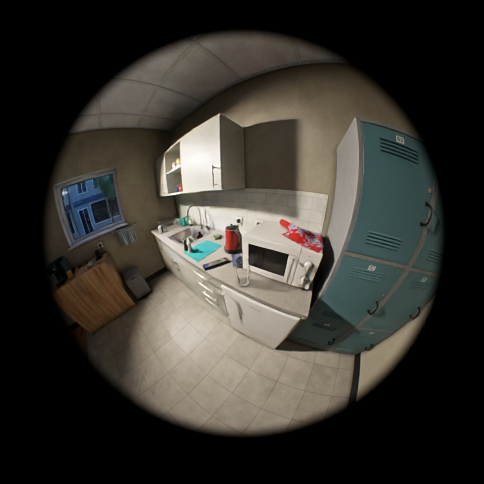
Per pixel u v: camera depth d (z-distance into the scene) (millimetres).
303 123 547
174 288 1572
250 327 785
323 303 519
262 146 799
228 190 1154
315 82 297
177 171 1200
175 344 776
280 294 568
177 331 933
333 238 562
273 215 989
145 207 1432
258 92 556
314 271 497
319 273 709
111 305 732
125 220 1174
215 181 796
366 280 337
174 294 1460
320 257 459
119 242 1124
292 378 469
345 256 387
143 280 1285
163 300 1317
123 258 1193
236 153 823
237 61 283
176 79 358
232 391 404
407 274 174
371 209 267
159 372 425
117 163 837
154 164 1350
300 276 552
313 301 590
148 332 803
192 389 368
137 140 947
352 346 434
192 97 686
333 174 599
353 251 359
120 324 721
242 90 597
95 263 669
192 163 862
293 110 528
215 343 873
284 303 509
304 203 802
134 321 860
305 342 738
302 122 547
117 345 453
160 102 587
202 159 785
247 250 697
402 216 176
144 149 1107
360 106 230
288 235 643
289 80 379
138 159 1093
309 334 670
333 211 651
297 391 334
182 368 546
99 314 536
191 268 1028
